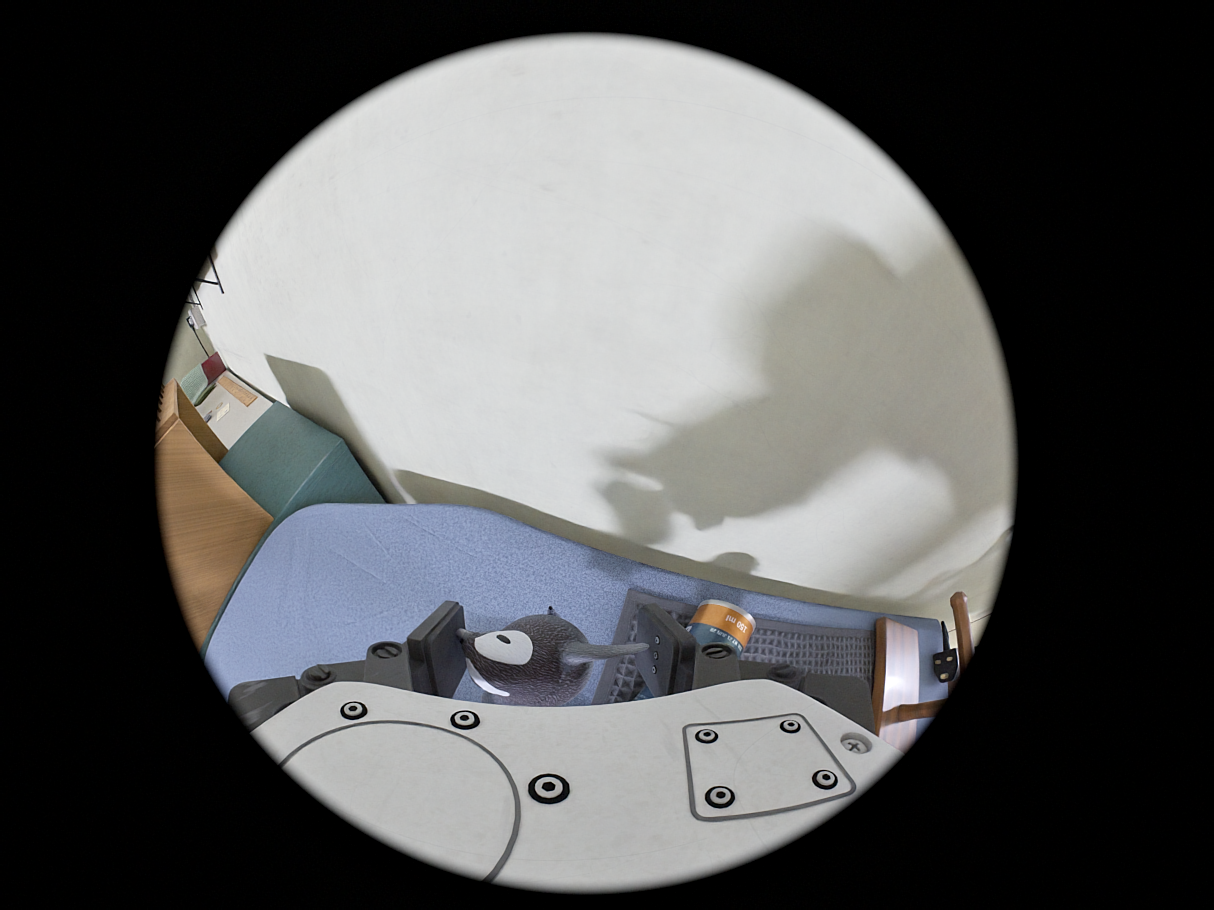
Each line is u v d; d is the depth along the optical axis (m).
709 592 0.208
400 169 0.069
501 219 0.089
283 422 0.298
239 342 0.273
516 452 0.207
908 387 0.072
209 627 0.086
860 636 0.166
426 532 0.216
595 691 0.152
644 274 0.095
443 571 0.197
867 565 0.168
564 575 0.210
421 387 0.188
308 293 0.141
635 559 0.275
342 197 0.077
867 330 0.069
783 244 0.065
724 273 0.083
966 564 0.106
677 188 0.065
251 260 0.114
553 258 0.100
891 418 0.087
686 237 0.078
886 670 0.123
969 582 0.115
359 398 0.232
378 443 0.290
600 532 0.254
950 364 0.051
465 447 0.226
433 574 0.194
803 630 0.179
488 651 0.074
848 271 0.059
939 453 0.078
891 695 0.103
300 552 0.172
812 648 0.166
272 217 0.079
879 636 0.155
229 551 0.132
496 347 0.144
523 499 0.255
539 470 0.214
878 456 0.103
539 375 0.150
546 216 0.085
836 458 0.118
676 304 0.100
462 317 0.134
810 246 0.060
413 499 0.385
